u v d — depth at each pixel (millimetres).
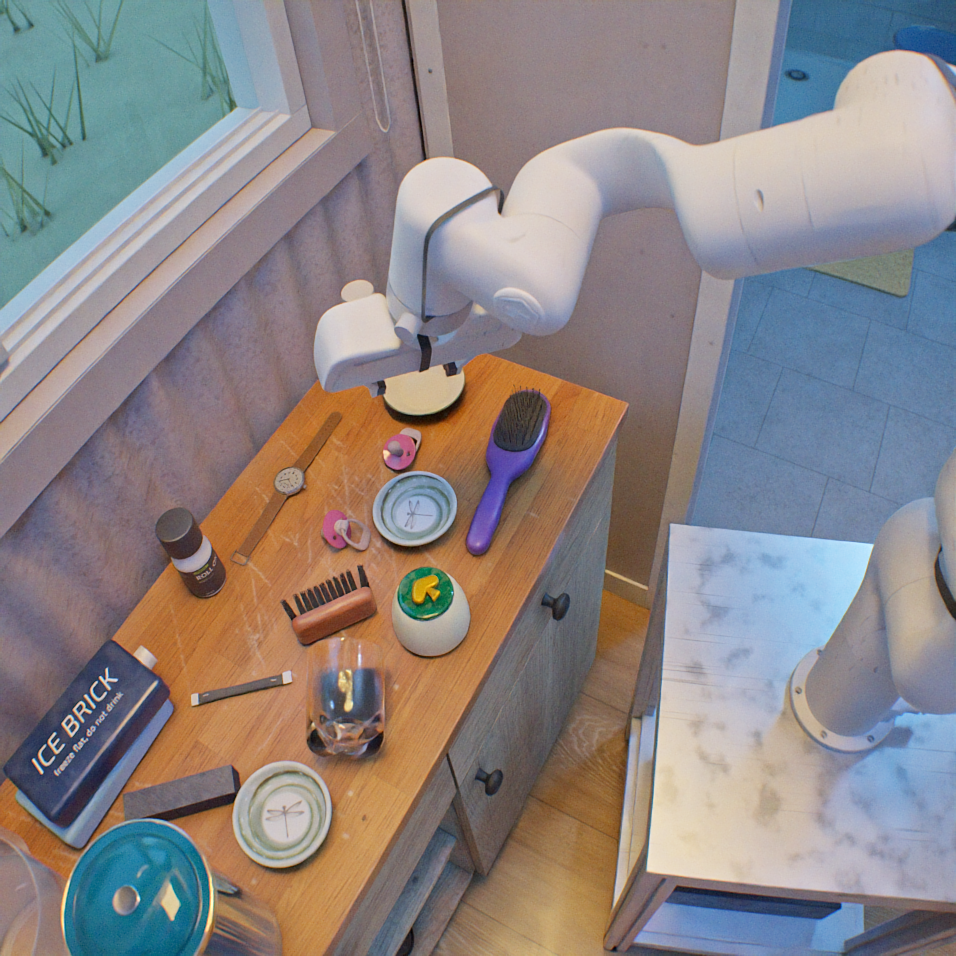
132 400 793
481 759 941
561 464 930
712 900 1115
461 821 1029
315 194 922
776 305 2171
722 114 837
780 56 807
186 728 778
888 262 2232
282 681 795
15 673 744
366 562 877
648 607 1657
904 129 379
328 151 915
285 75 855
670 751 824
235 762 752
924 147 374
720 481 1835
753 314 2157
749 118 815
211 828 714
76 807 688
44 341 696
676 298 1063
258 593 867
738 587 931
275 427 1031
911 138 377
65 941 476
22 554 720
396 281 622
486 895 1355
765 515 1765
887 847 730
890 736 798
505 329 736
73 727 719
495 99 983
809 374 2005
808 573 930
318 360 706
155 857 499
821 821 756
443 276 580
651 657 1199
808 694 819
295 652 819
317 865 686
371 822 706
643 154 531
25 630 756
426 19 939
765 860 742
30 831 721
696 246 472
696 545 972
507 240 545
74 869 506
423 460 954
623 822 1278
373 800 718
